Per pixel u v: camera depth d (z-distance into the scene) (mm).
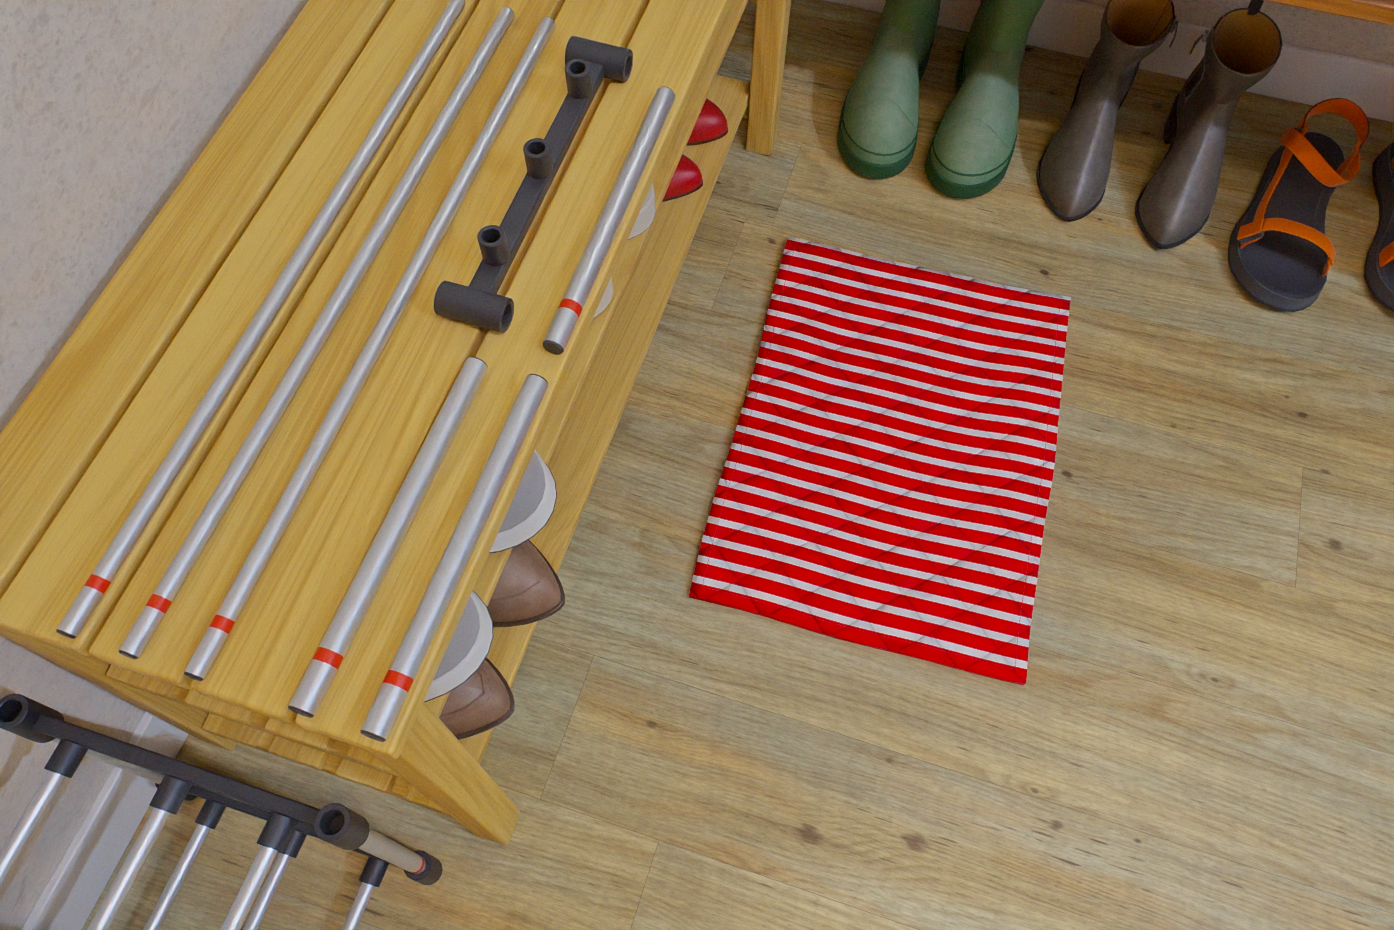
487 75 855
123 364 727
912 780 1045
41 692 847
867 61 1387
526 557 1003
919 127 1443
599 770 1047
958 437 1214
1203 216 1339
